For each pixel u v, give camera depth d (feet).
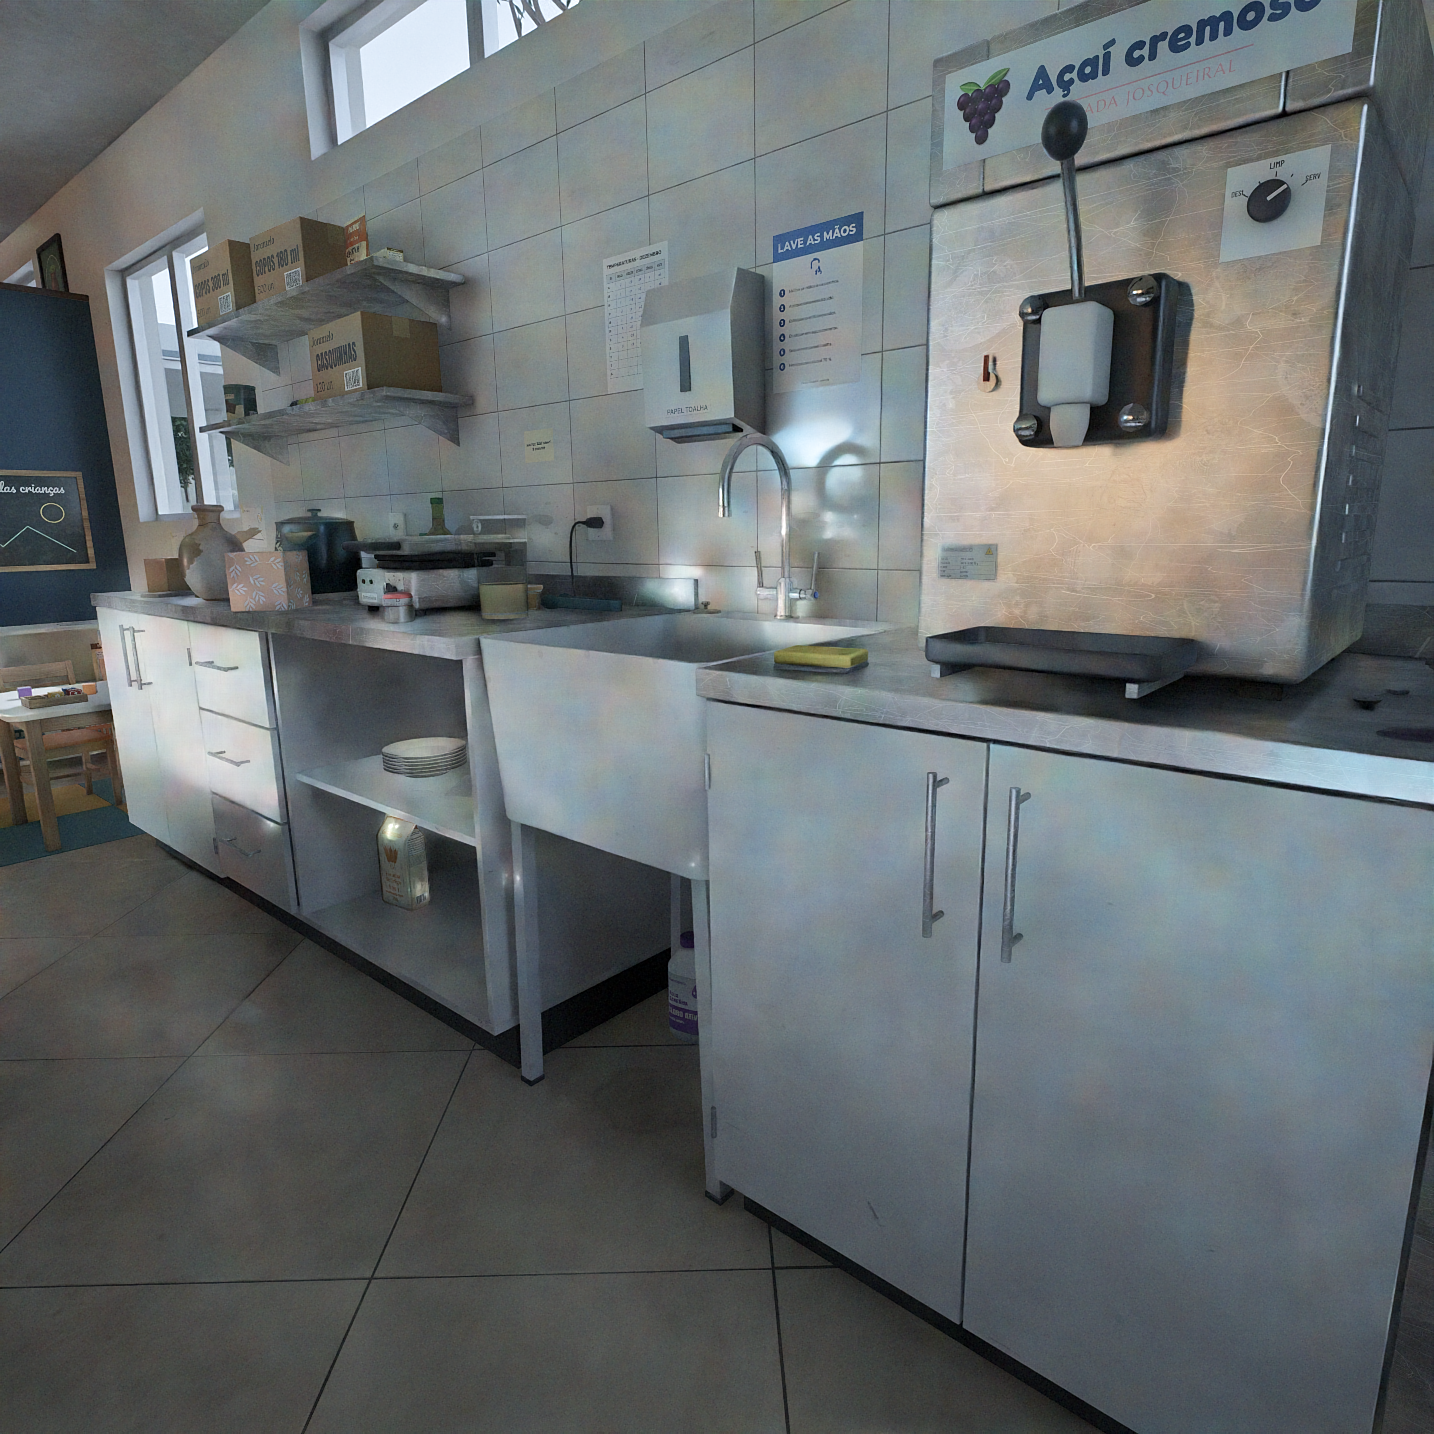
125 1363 3.988
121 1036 6.586
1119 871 2.970
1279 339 2.883
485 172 7.641
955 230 3.510
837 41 5.371
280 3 9.307
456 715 8.551
